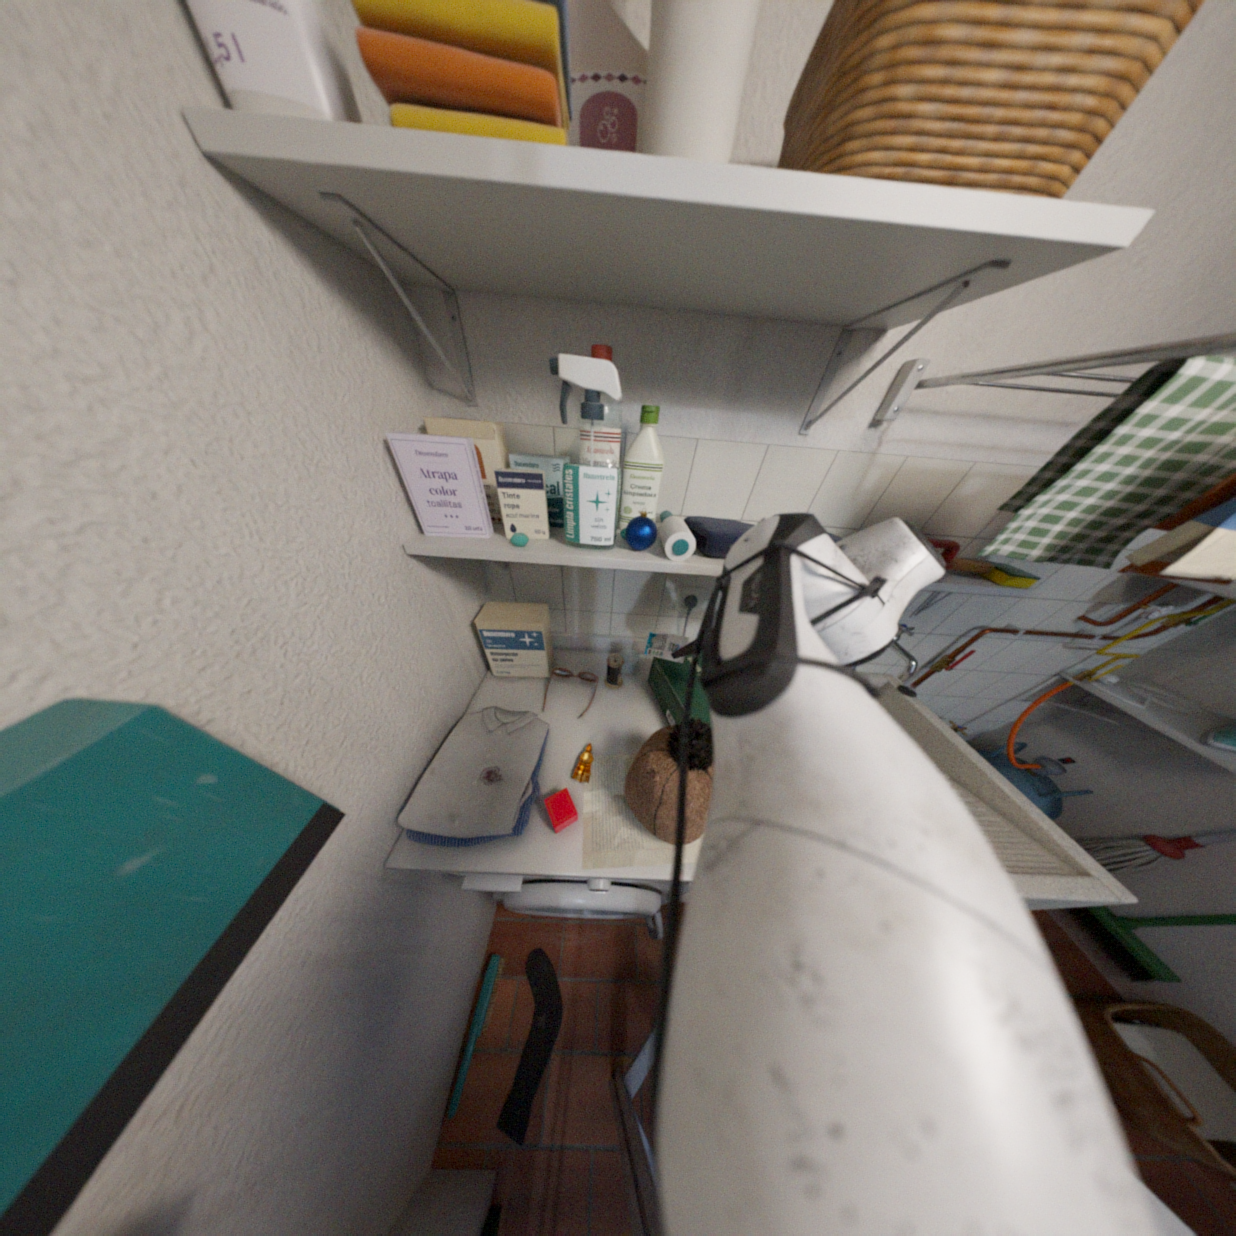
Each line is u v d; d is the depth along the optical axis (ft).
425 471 1.361
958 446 1.750
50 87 0.522
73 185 0.550
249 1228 0.973
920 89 0.673
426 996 1.991
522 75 0.641
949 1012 0.208
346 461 1.143
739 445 1.775
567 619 2.780
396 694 1.507
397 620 1.479
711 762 1.327
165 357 0.674
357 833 1.315
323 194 0.806
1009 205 0.722
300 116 0.723
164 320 0.669
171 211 0.668
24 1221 0.446
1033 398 1.591
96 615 0.605
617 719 2.296
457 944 2.424
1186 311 1.364
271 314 0.870
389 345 1.316
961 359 1.493
